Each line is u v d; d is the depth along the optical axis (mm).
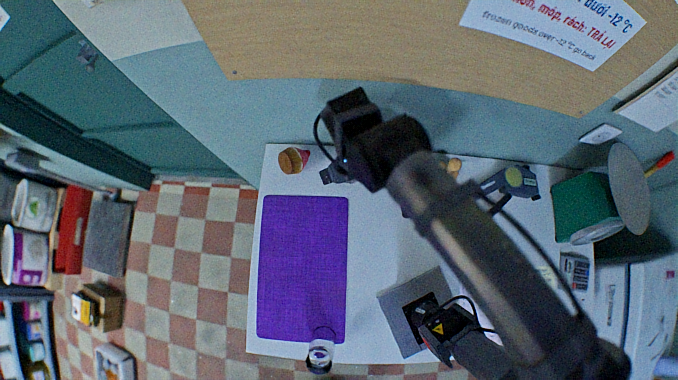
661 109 205
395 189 199
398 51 276
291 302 498
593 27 157
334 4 215
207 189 1357
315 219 546
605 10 129
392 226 543
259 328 482
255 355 1115
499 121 417
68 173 1014
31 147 586
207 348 1116
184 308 1173
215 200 1339
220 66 309
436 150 581
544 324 110
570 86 263
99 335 1085
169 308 1170
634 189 339
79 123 708
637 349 328
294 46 278
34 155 686
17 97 393
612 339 448
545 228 535
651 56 138
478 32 224
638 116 255
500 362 201
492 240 150
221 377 1071
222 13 220
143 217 1311
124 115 691
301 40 268
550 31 190
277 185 569
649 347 317
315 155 588
